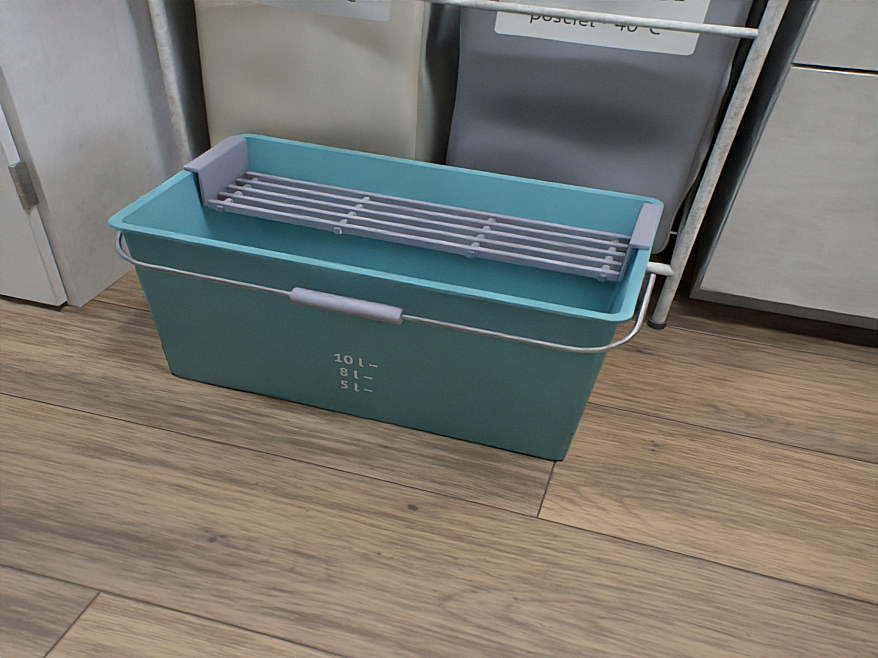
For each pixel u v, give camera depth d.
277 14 0.944
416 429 0.886
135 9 0.988
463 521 0.784
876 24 0.803
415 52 0.947
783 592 0.740
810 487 0.848
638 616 0.710
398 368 0.818
